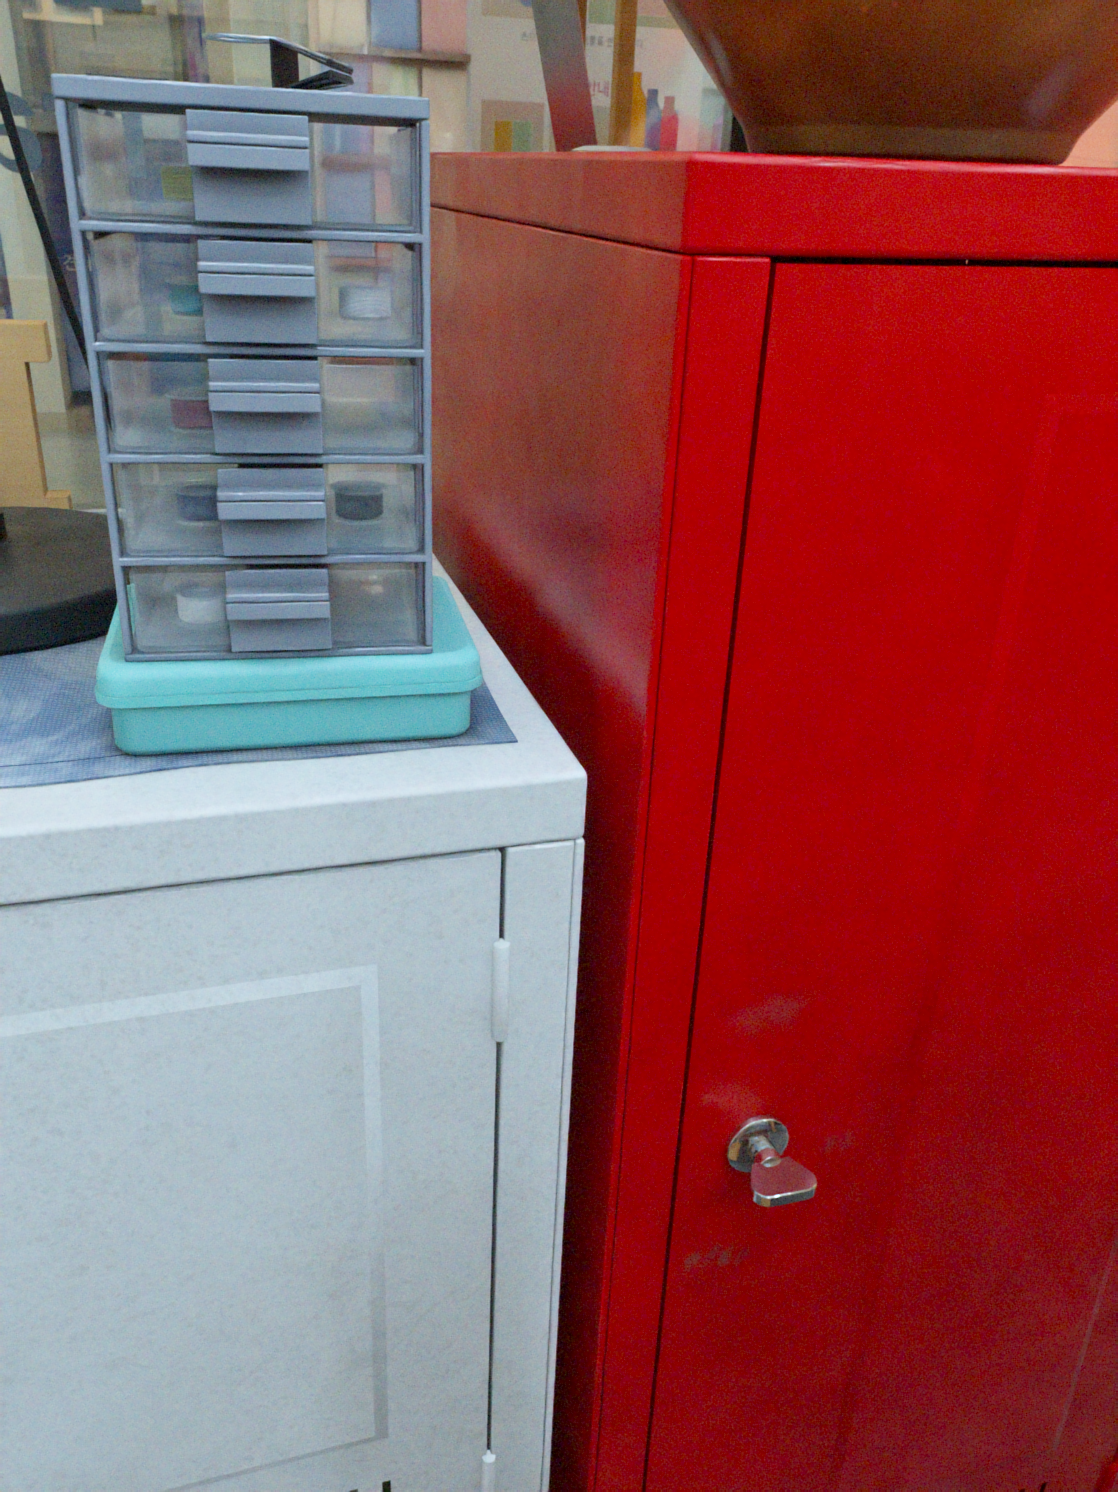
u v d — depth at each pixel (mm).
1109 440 436
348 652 427
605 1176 530
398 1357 531
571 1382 621
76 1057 421
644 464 411
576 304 466
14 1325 461
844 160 370
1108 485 444
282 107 354
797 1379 621
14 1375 471
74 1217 449
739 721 444
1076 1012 561
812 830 475
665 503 399
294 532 403
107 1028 420
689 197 361
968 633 457
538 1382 563
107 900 402
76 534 583
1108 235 404
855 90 486
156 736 424
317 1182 475
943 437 419
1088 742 494
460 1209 506
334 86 404
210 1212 466
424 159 366
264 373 380
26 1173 435
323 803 409
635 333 409
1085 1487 748
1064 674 476
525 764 437
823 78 488
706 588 416
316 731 436
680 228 366
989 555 445
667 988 487
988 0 445
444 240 674
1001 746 482
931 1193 586
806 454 407
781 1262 579
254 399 375
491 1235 517
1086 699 484
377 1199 489
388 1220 497
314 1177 473
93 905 401
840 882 491
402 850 425
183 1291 478
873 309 392
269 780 418
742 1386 610
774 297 381
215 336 373
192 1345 491
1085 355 422
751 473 406
